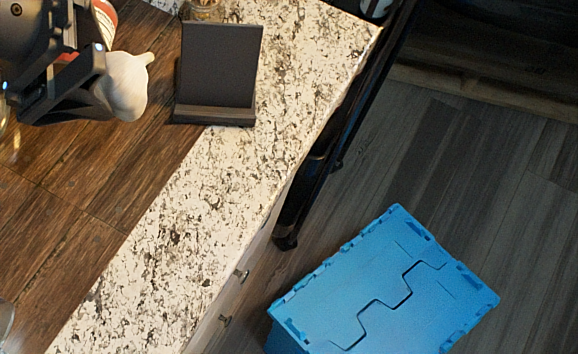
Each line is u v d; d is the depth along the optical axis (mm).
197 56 655
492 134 1795
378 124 1803
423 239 1262
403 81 1862
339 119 1268
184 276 627
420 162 1752
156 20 763
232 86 681
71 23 370
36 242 638
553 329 1556
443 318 1194
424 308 1204
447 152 1767
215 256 637
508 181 1731
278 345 1374
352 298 1210
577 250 1647
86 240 640
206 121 696
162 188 667
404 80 1857
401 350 1167
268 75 733
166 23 762
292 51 749
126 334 602
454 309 1201
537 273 1618
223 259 636
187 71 670
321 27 765
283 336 1288
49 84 410
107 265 630
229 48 646
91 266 628
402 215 1284
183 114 685
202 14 754
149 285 623
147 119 703
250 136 698
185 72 671
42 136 691
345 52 750
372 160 1753
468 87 1808
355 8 930
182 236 646
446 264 1243
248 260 1214
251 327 1547
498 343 1539
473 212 1689
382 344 1173
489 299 1211
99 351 594
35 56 388
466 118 1817
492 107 1834
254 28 627
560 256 1639
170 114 706
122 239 641
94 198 660
